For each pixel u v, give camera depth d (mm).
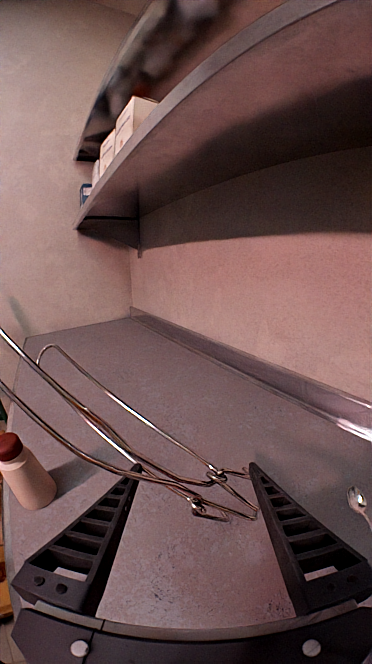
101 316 1096
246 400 448
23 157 642
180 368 599
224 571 143
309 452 294
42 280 870
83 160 795
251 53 92
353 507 185
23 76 455
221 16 176
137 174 434
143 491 245
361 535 146
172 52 285
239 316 570
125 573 137
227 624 88
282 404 425
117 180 457
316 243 361
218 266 594
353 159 253
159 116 197
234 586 126
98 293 1056
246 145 305
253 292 515
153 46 261
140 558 156
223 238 555
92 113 471
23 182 685
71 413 396
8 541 136
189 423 385
